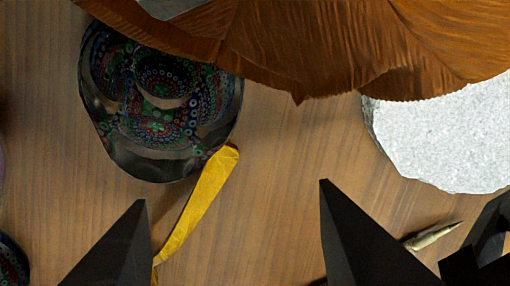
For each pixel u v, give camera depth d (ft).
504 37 1.092
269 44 1.148
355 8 1.016
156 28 1.232
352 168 1.660
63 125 1.634
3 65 1.548
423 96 1.193
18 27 1.491
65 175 1.723
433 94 1.193
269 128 1.606
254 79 1.260
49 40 1.505
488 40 1.092
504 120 1.514
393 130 1.545
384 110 1.515
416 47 1.077
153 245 1.846
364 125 1.587
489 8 1.020
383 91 1.211
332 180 1.685
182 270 1.895
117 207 1.775
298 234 1.794
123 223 0.560
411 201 1.709
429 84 1.162
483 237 1.170
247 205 1.746
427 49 1.089
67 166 1.706
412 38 1.059
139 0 1.031
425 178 1.619
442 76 1.150
